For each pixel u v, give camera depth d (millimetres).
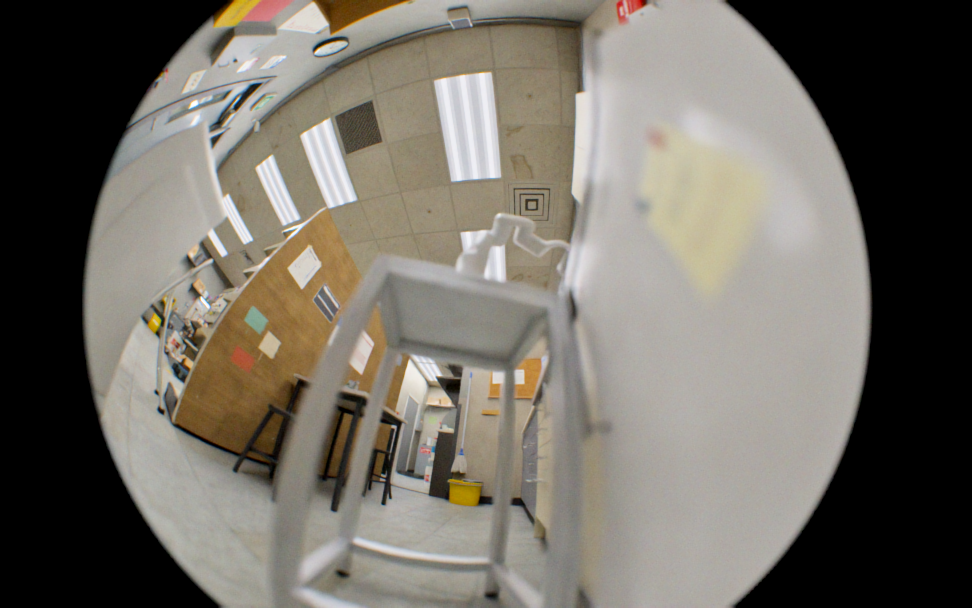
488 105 1523
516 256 2881
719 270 93
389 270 461
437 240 2802
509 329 632
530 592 172
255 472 567
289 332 1220
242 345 818
